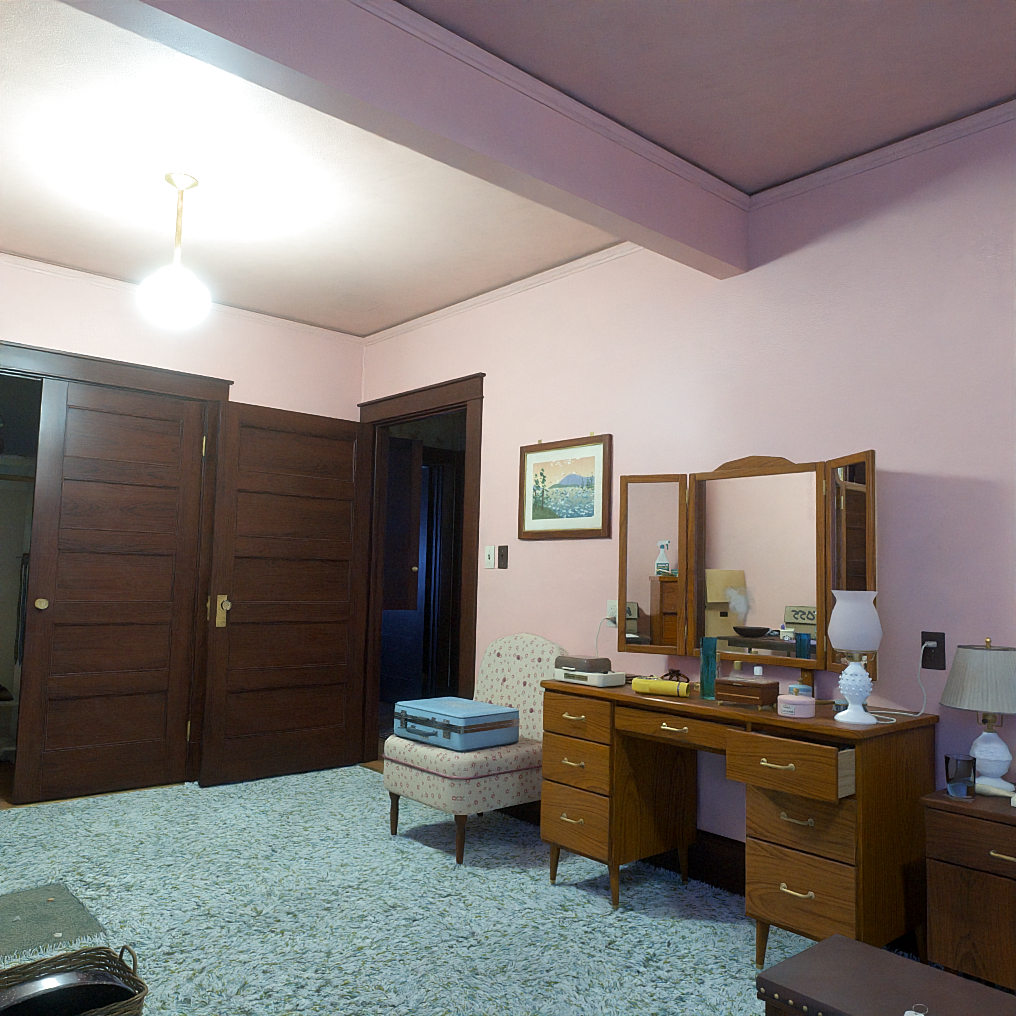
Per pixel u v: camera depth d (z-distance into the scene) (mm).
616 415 3688
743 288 3245
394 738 3629
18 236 3843
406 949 2569
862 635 2366
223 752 4455
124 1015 1841
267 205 3451
